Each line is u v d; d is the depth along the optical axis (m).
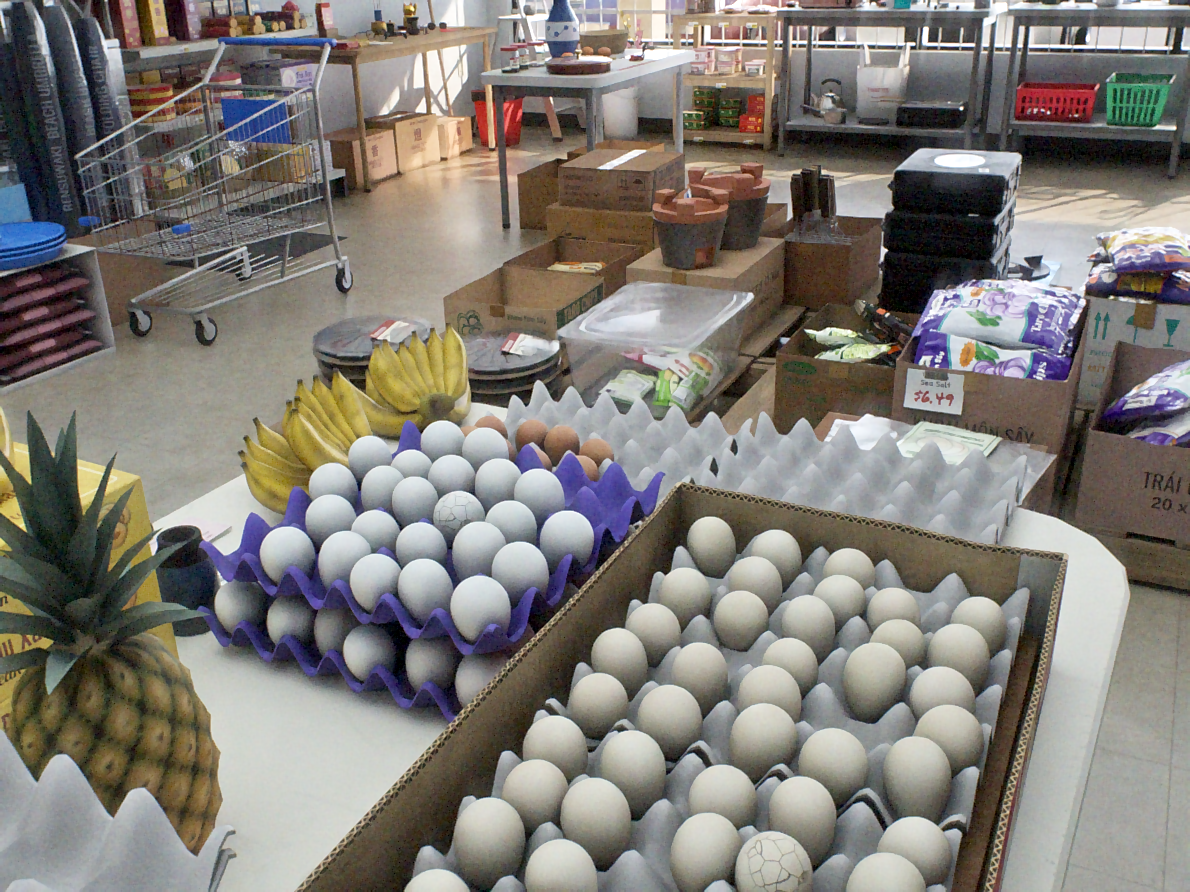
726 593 0.972
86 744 0.697
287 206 4.510
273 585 0.978
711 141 7.664
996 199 3.149
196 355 4.018
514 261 3.912
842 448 1.320
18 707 0.708
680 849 0.693
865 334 3.051
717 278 3.475
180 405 3.592
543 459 1.274
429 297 4.578
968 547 0.981
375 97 7.286
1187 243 3.087
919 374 2.468
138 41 5.184
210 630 1.067
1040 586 0.961
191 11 5.429
